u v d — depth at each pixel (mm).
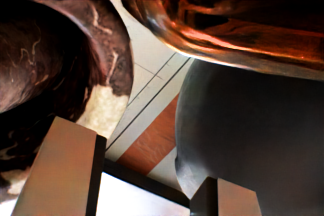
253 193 127
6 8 286
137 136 441
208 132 379
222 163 375
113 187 432
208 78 381
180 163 403
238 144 372
